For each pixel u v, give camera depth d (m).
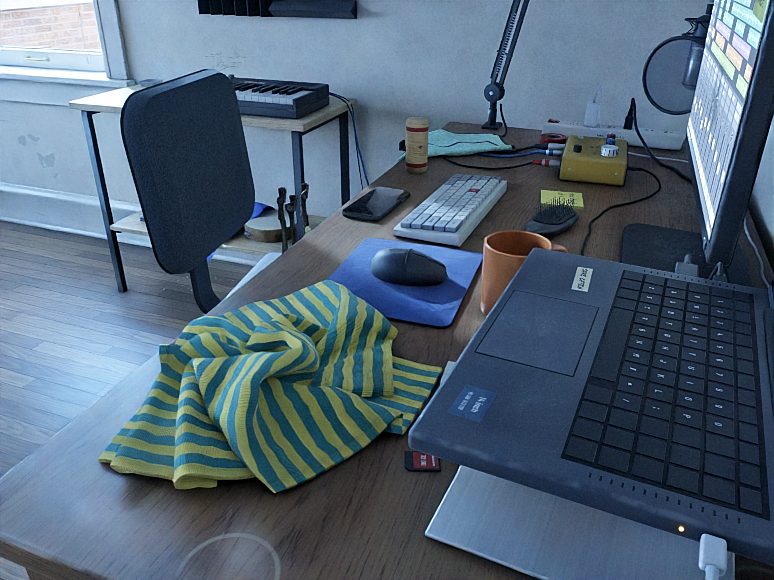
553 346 0.481
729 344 0.485
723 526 0.328
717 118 0.755
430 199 1.108
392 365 0.691
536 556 0.469
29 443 1.666
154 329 2.184
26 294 2.404
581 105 1.928
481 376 0.447
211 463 0.534
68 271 2.582
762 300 0.549
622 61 1.835
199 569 0.463
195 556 0.474
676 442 0.385
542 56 1.907
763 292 0.562
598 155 1.265
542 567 0.460
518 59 1.935
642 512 0.343
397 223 1.072
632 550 0.473
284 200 1.418
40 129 2.755
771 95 0.578
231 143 1.414
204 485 0.533
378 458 0.569
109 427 0.603
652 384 0.437
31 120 2.751
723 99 0.732
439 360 0.708
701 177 0.806
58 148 2.766
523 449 0.380
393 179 1.284
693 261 0.917
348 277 0.881
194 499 0.524
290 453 0.555
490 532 0.488
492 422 0.402
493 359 0.466
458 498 0.519
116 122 2.589
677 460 0.371
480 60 1.976
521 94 1.977
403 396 0.642
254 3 2.126
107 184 2.755
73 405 1.810
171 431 0.573
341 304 0.744
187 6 2.249
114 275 2.552
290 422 0.574
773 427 0.398
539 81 1.941
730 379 0.443
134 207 2.743
